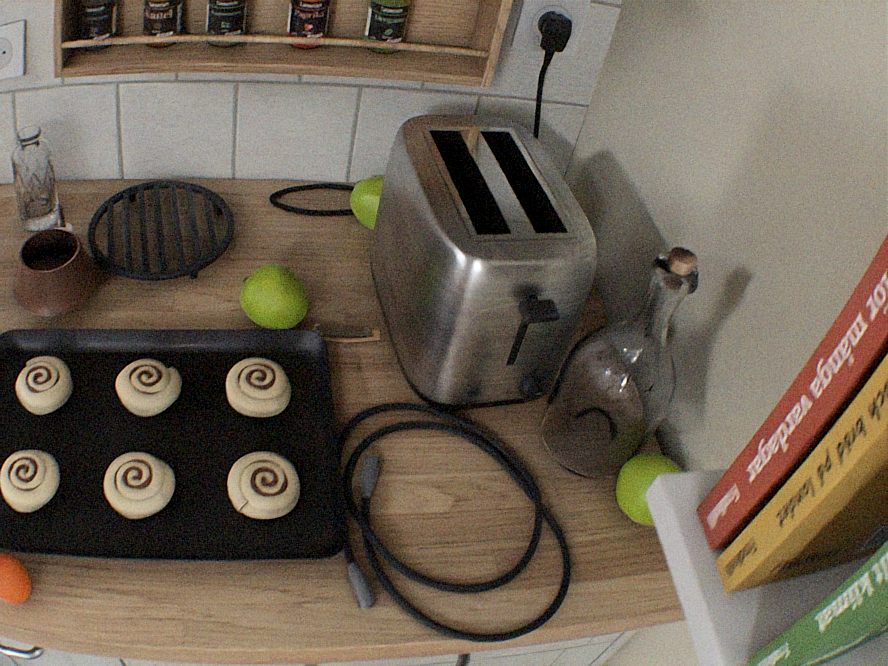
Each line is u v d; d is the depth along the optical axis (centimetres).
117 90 85.0
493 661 79.6
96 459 65.4
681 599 38.9
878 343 27.4
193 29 80.9
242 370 72.2
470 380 74.0
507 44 90.3
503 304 67.6
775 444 34.2
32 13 73.2
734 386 68.0
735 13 65.0
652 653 79.7
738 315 67.6
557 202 72.9
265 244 89.8
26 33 75.0
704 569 38.3
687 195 76.0
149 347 75.4
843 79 51.1
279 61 78.9
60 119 85.6
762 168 63.3
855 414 28.6
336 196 98.5
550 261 66.8
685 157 76.1
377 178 91.2
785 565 36.1
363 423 74.6
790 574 37.5
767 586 37.9
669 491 41.6
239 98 89.6
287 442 71.2
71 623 53.8
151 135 90.7
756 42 62.3
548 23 85.2
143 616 56.3
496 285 66.1
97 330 73.5
